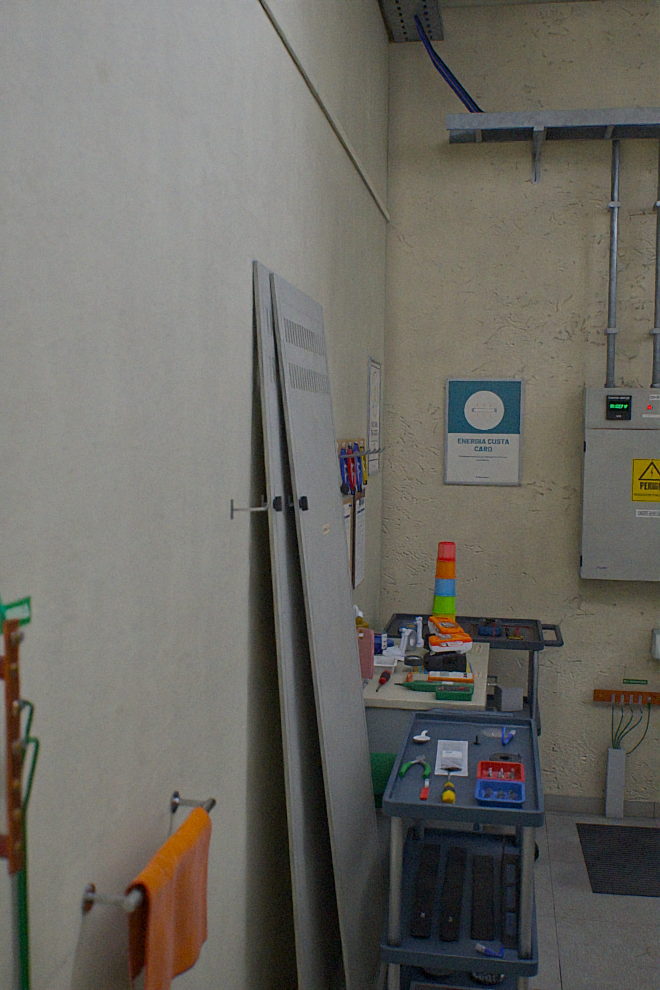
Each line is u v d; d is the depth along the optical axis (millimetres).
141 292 1378
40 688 1104
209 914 1785
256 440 2041
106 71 1234
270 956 2289
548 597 4087
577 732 4101
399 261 4107
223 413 1797
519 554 4097
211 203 1689
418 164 4067
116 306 1292
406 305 4114
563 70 3939
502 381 4058
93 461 1233
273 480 2018
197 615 1674
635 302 3949
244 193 1897
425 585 4176
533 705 3587
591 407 3862
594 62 3916
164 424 1487
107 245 1256
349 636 2543
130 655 1373
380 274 3936
